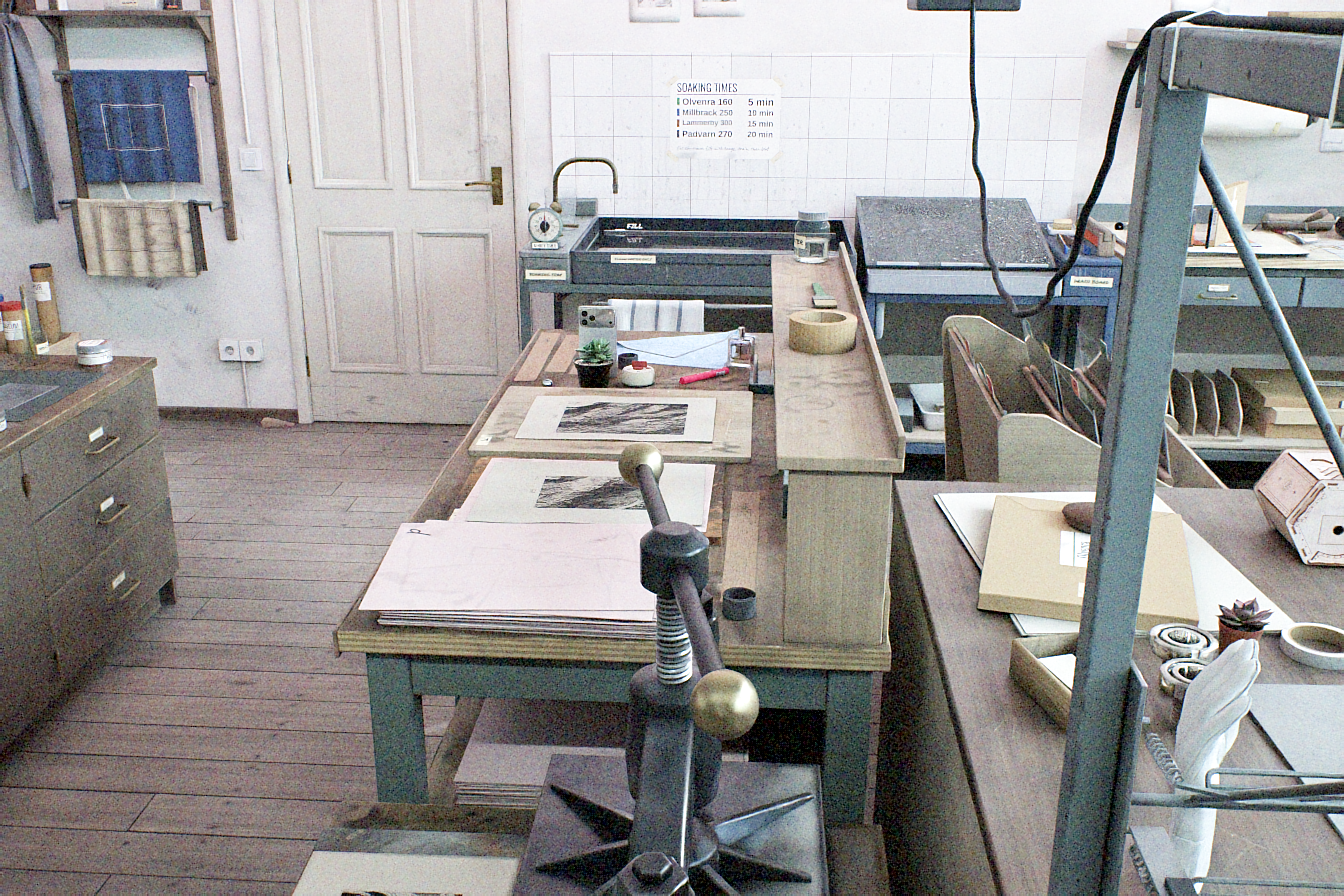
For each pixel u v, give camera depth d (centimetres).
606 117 495.1
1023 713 155.1
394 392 540.2
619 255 433.3
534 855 139.9
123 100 498.4
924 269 435.3
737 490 224.8
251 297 530.7
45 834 278.9
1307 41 50.4
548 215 434.1
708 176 499.7
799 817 146.5
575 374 293.0
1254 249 428.8
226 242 523.7
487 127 500.9
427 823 173.9
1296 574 192.5
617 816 142.0
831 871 154.7
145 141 501.8
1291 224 471.8
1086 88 479.9
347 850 167.5
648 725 125.0
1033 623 175.6
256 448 516.0
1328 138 479.3
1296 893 124.1
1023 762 145.2
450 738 216.2
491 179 507.5
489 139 502.4
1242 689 115.7
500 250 516.7
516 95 494.6
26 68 496.6
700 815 146.8
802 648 170.7
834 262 278.9
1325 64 48.5
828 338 206.5
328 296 528.2
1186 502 219.7
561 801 149.3
